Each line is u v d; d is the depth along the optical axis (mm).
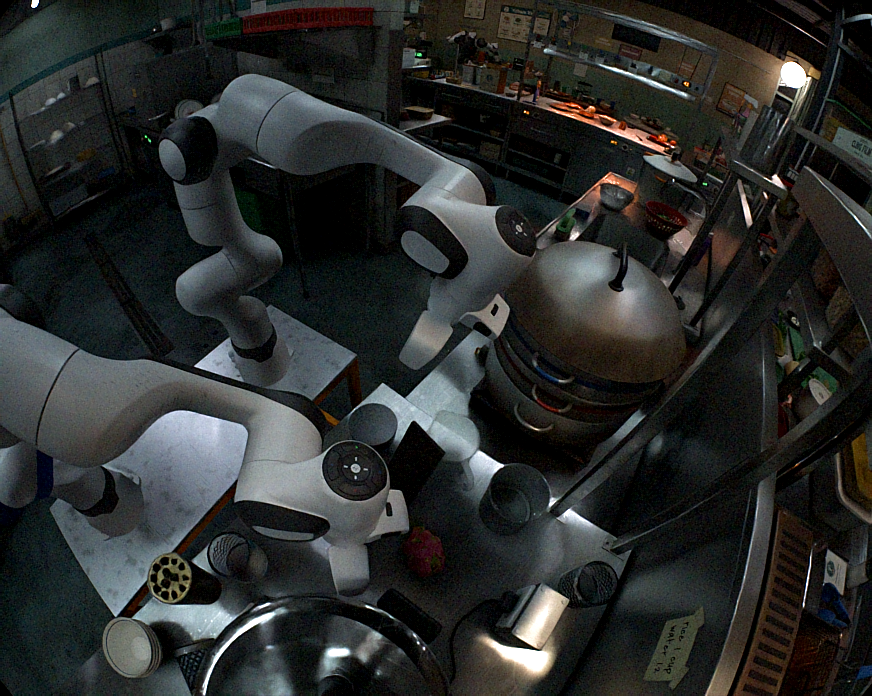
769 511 371
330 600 398
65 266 2316
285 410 420
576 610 592
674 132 4705
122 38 2237
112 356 1786
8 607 696
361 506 351
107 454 256
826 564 519
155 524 657
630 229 1582
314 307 2206
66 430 218
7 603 707
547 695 481
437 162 488
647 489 844
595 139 2936
